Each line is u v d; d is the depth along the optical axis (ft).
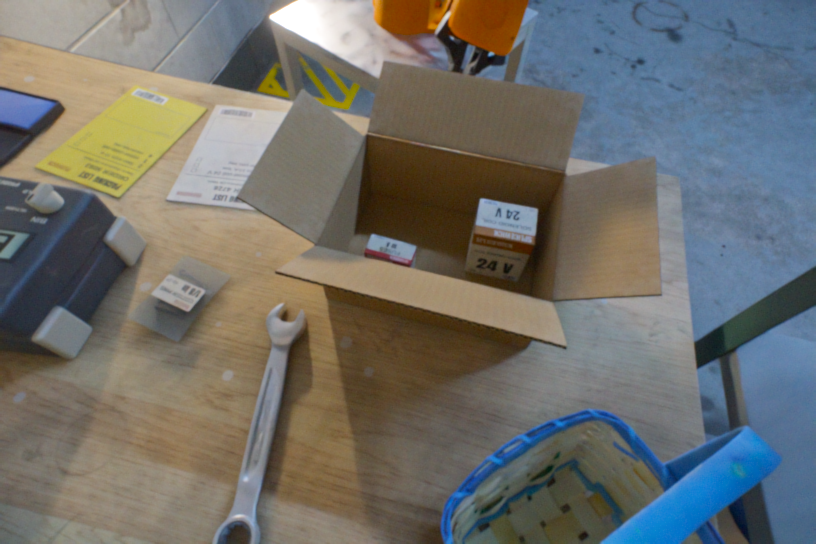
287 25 3.207
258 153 2.303
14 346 1.627
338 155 1.742
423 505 1.465
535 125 1.764
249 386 1.664
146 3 4.855
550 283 1.535
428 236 2.028
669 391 1.681
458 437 1.577
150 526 1.434
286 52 3.411
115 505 1.465
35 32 3.885
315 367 1.706
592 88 7.207
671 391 1.681
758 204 5.940
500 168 1.821
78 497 1.478
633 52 7.710
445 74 1.817
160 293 1.808
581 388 1.679
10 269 1.503
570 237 1.563
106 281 1.820
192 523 1.437
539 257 1.875
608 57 7.639
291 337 1.720
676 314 1.851
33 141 2.317
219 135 2.368
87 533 1.428
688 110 6.924
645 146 6.510
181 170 2.239
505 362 1.727
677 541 0.784
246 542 1.410
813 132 6.648
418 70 1.832
